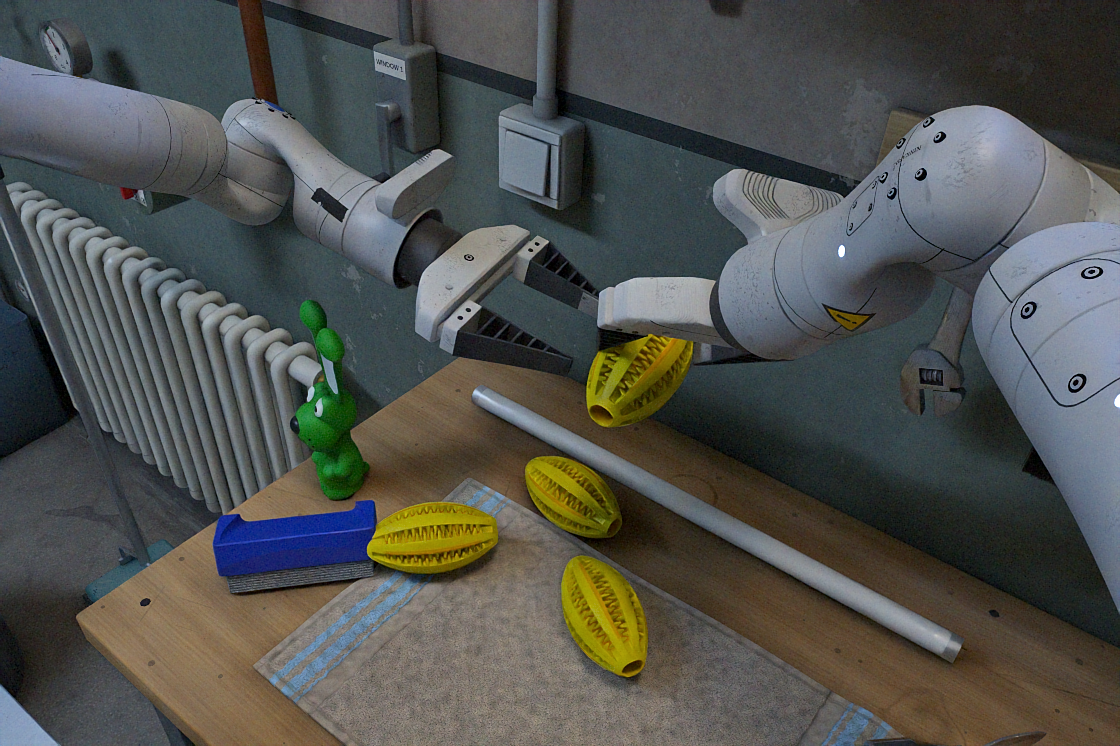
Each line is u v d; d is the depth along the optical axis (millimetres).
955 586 888
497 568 876
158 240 1696
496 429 1052
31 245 1774
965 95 689
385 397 1457
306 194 707
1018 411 295
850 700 780
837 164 781
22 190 1818
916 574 899
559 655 799
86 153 584
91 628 809
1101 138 647
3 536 2037
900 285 434
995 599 877
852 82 738
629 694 771
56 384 2484
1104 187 364
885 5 694
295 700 753
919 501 902
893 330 826
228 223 1498
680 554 907
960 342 727
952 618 856
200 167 654
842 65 737
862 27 712
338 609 829
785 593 873
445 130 1065
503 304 1156
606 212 972
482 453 1017
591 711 756
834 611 857
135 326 1686
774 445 986
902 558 915
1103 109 637
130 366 1783
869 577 893
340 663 783
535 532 916
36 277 1362
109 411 1996
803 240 458
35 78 557
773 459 997
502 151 963
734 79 802
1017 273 305
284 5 1136
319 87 1173
